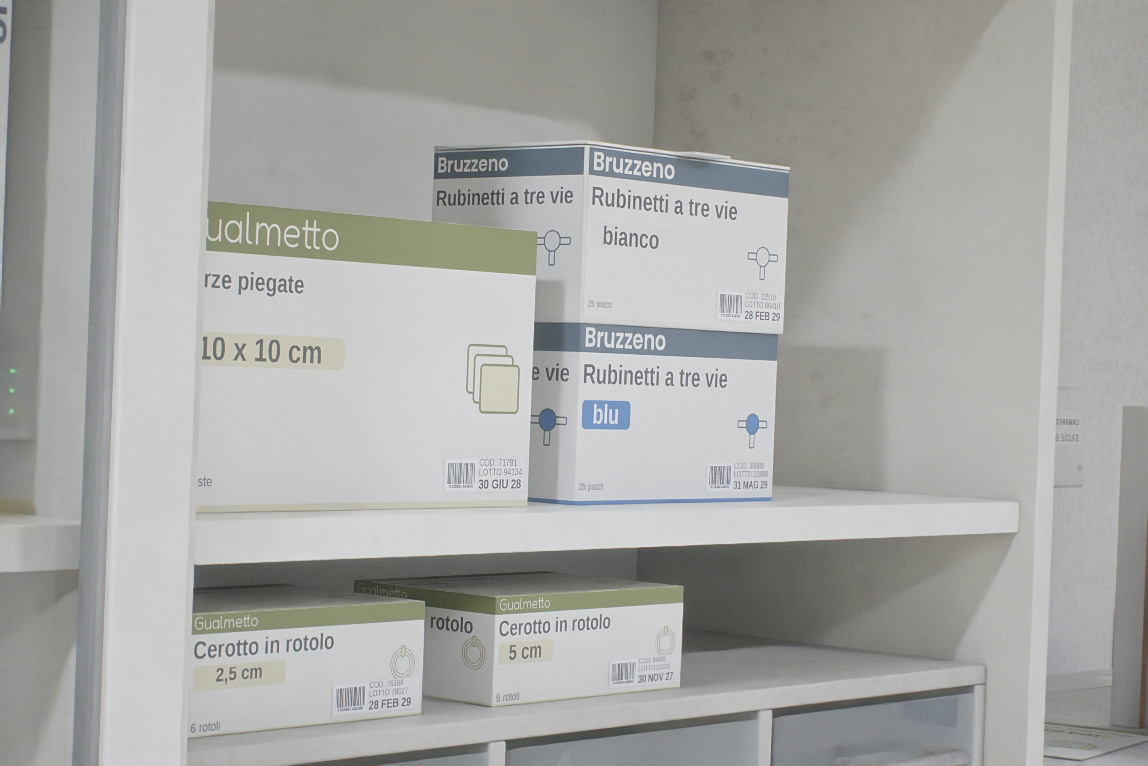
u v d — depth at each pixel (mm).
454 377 1282
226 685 1189
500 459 1307
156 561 1055
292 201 1557
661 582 1789
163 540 1057
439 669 1346
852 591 1682
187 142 1060
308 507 1213
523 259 1315
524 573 1477
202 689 1178
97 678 1040
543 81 1718
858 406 1682
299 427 1207
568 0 1733
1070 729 1865
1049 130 1591
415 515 1213
